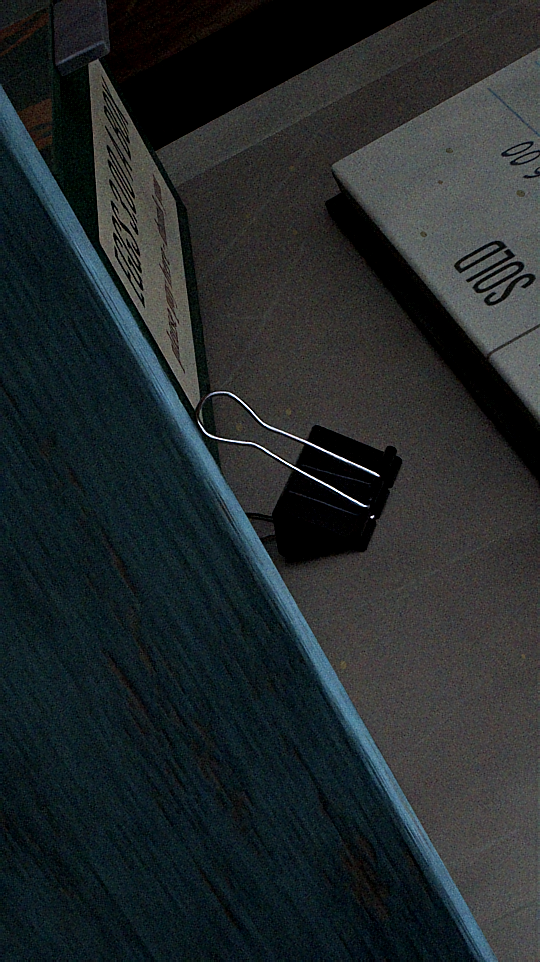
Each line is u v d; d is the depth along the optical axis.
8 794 0.359
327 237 0.733
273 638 0.352
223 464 0.664
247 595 0.348
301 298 0.712
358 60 0.815
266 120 0.813
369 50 0.817
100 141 0.684
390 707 0.555
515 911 0.490
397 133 0.725
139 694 0.353
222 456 0.667
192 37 0.877
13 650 0.346
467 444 0.618
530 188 0.664
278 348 0.697
